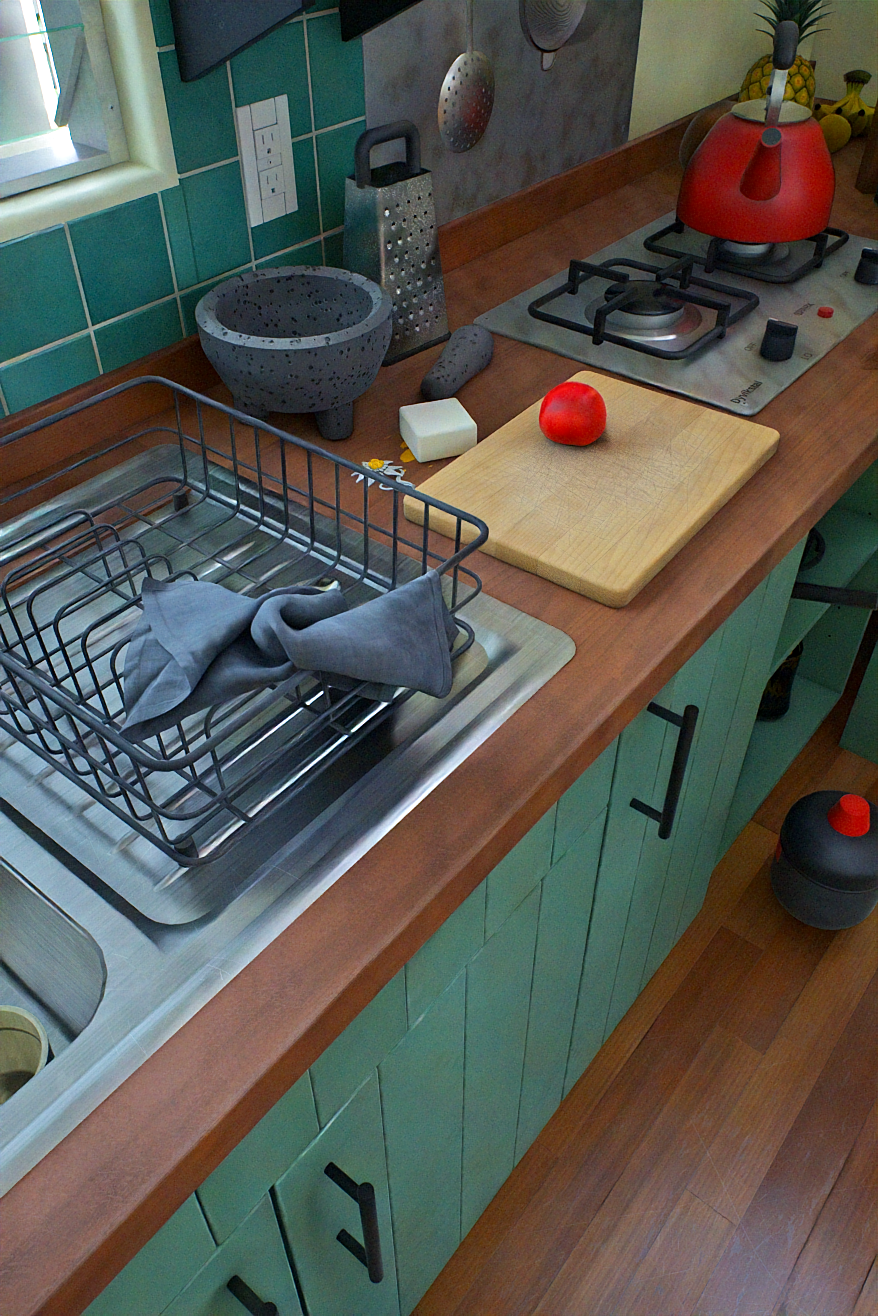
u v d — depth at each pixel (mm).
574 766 732
